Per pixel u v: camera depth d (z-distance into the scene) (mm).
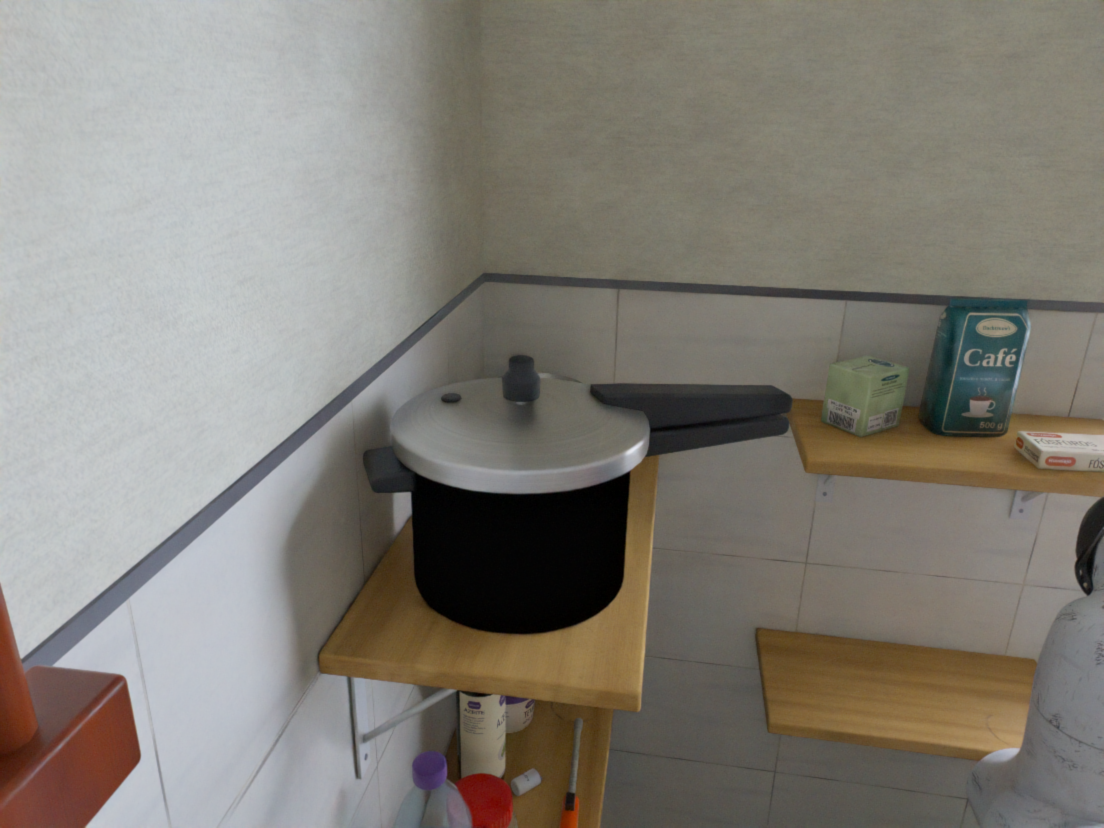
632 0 994
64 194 356
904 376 1008
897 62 974
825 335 1100
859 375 984
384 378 772
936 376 1008
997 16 944
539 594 668
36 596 358
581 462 626
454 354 1019
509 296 1148
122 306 398
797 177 1036
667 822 1444
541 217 1102
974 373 981
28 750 288
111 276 389
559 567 665
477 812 896
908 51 969
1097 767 714
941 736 1065
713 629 1290
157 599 444
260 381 537
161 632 450
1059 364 1068
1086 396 1077
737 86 1009
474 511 645
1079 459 919
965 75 969
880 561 1205
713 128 1030
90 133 369
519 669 645
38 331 347
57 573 369
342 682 725
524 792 1055
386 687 850
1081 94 958
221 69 468
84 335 374
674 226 1080
